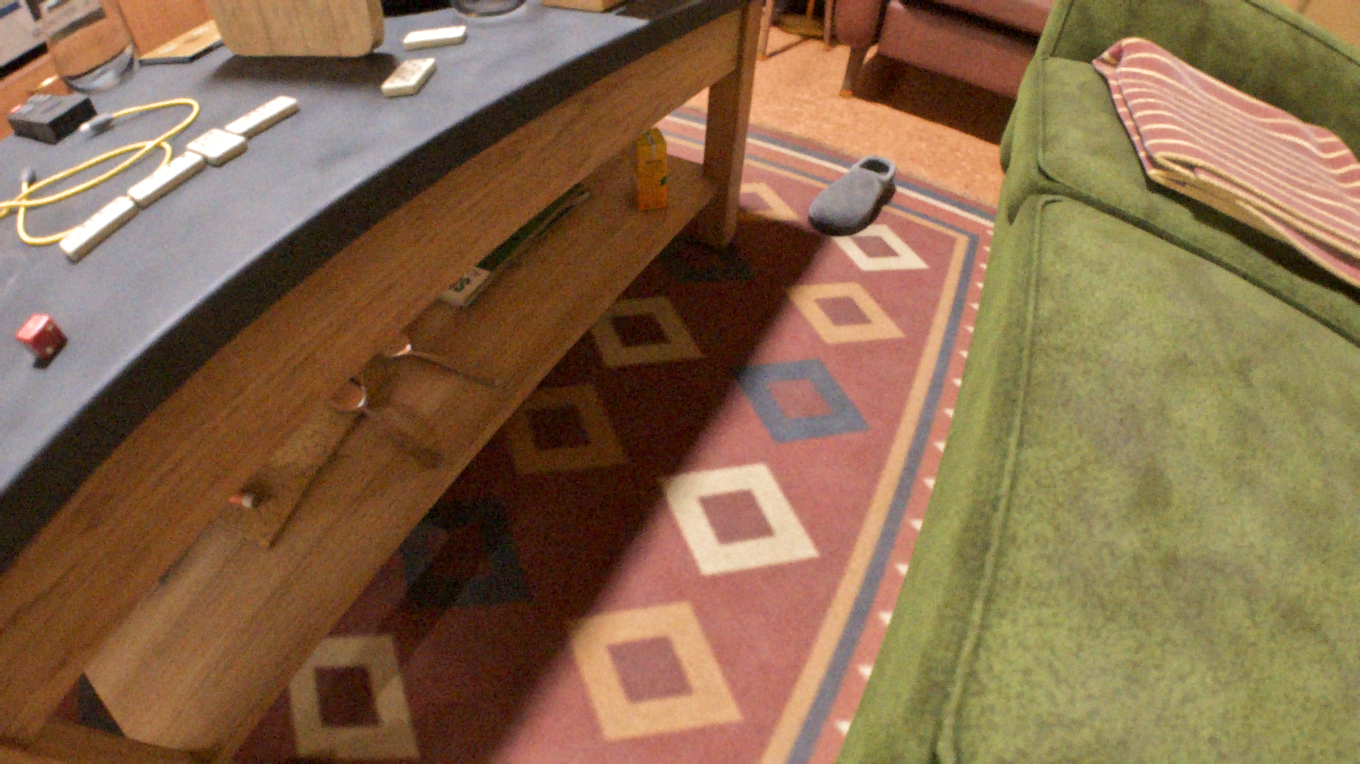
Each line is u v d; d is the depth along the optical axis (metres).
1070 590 0.193
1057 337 0.286
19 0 0.712
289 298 0.290
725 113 0.765
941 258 0.976
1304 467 0.221
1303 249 0.337
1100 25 0.615
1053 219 0.370
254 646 0.407
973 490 0.243
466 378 0.600
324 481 0.513
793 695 0.529
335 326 0.330
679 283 0.896
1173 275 0.307
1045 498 0.223
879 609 0.586
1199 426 0.234
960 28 1.101
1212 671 0.160
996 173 1.216
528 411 0.733
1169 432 0.233
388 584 0.579
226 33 0.394
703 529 0.641
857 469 0.697
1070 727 0.160
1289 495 0.209
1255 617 0.173
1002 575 0.209
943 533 0.258
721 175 0.845
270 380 0.298
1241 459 0.222
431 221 0.369
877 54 1.684
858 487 0.681
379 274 0.346
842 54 1.650
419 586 0.581
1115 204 0.406
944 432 0.736
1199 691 0.157
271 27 0.377
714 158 0.829
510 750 0.484
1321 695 0.144
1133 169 0.418
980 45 1.105
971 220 1.065
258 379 0.289
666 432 0.722
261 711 0.382
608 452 0.700
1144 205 0.399
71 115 0.335
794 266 0.936
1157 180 0.393
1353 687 0.141
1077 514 0.214
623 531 0.636
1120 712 0.160
